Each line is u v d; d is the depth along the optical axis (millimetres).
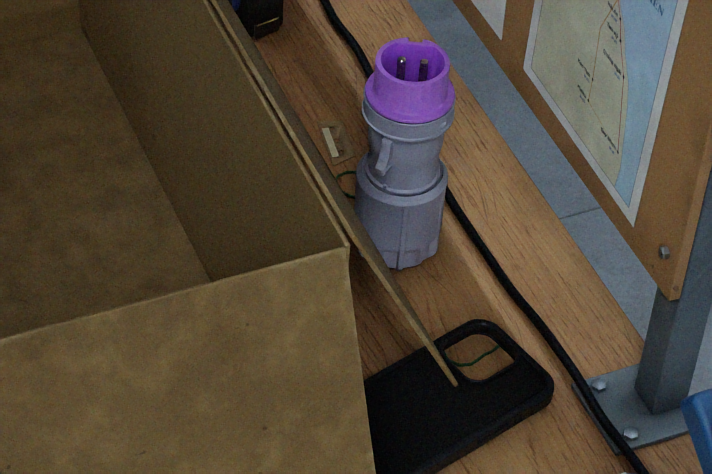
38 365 990
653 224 1176
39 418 999
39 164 1390
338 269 1038
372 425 1231
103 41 1437
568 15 1212
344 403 1062
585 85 1214
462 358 1291
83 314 1293
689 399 971
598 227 2539
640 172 1174
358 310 1316
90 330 996
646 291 2463
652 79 1133
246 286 1021
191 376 1024
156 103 1337
